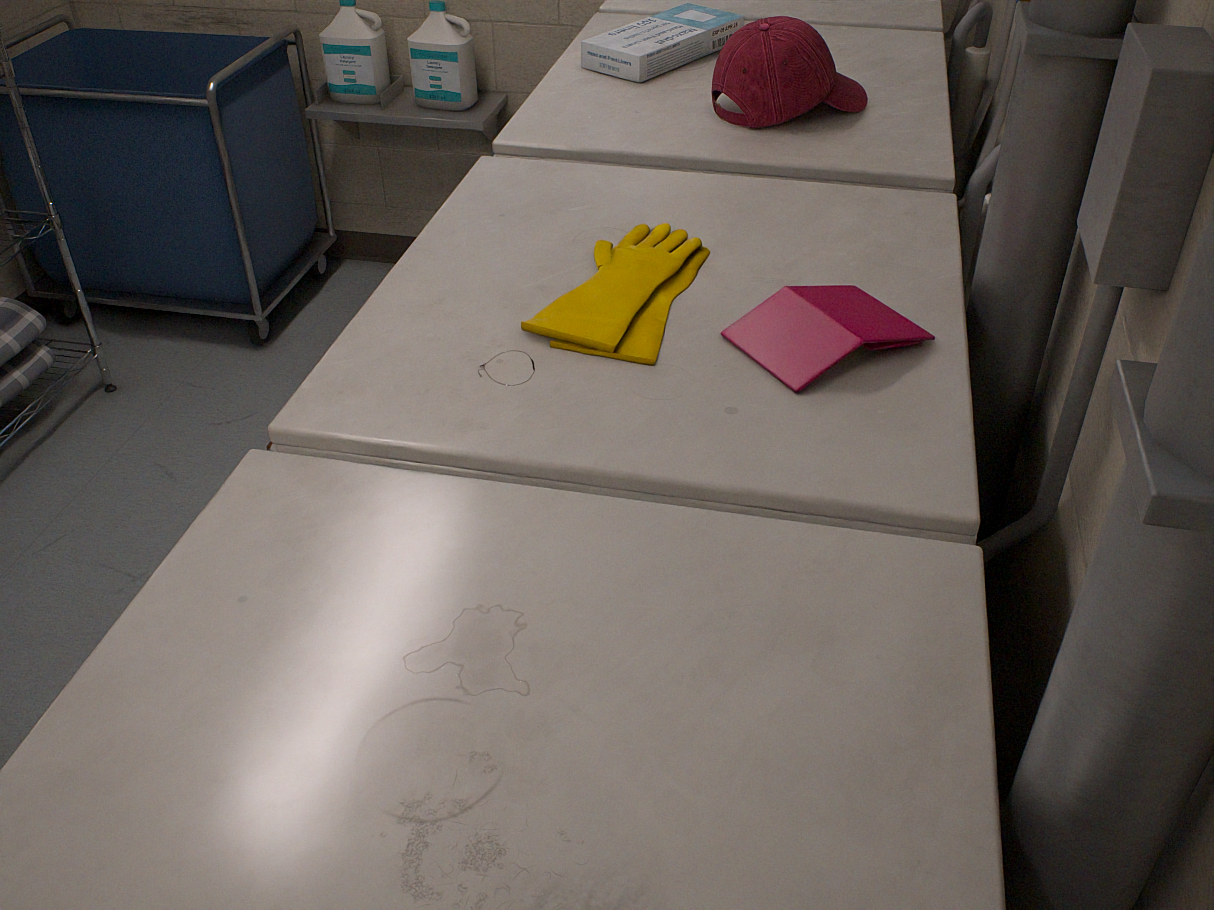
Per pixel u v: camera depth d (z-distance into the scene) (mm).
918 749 764
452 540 942
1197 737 617
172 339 3364
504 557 924
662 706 797
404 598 887
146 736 779
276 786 745
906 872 689
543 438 1056
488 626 862
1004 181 1197
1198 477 521
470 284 1299
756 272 1315
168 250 3149
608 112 1740
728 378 1135
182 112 2878
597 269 1325
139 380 3185
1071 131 1128
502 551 930
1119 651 604
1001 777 1316
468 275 1317
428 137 3445
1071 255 1295
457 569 913
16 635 2387
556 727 783
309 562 922
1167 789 645
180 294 3262
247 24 3351
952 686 808
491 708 797
